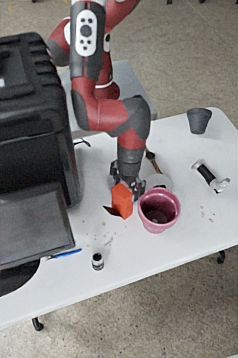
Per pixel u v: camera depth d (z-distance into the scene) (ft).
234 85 8.122
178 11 10.274
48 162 2.685
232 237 3.419
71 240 2.864
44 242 2.737
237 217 3.565
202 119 4.094
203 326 4.748
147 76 8.244
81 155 4.034
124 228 3.448
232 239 3.405
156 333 4.675
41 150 2.530
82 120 2.487
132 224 3.479
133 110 2.446
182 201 3.670
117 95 4.889
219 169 3.960
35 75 2.335
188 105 7.628
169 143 4.194
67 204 3.373
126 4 2.868
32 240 2.641
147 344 4.587
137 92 4.993
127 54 8.797
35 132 2.343
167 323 4.760
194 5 10.536
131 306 4.889
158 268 3.201
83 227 3.442
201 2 10.581
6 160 2.483
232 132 4.343
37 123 2.277
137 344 4.584
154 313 4.838
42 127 2.327
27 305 2.956
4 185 2.733
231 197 3.720
